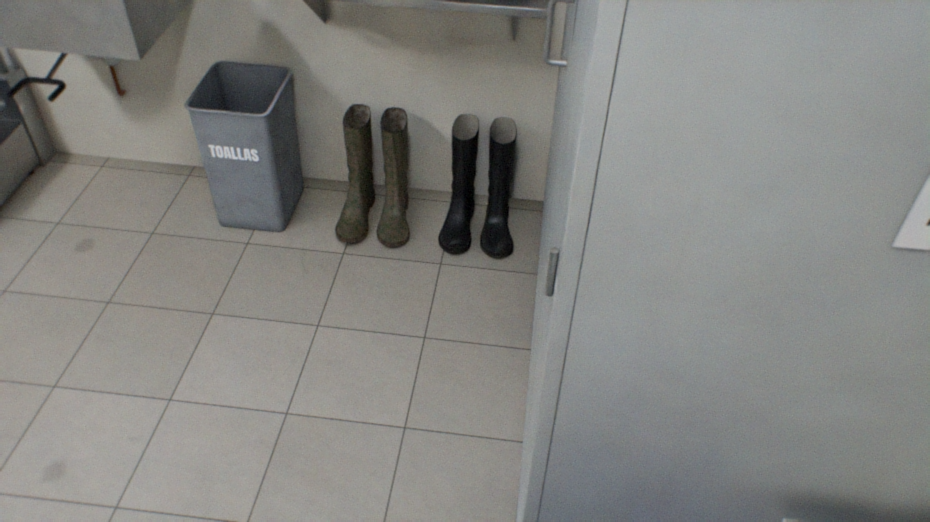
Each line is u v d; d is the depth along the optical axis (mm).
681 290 968
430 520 1992
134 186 2924
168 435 2154
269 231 2760
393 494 2041
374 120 2780
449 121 2743
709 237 907
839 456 1145
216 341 2397
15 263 2618
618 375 1088
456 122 2647
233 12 2571
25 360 2329
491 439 2168
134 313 2471
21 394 2242
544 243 1950
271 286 2570
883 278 916
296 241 2730
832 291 938
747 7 724
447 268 2652
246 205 2688
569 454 1228
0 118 2863
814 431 1115
